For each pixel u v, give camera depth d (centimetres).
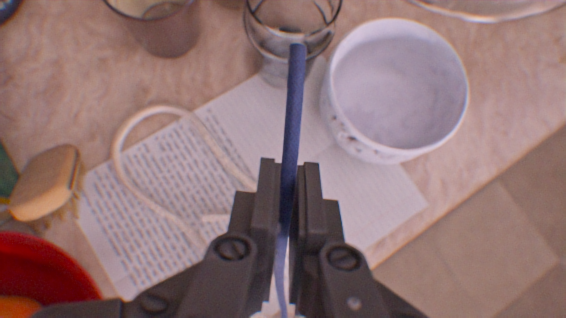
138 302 9.2
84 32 43.5
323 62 44.7
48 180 32.1
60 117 41.4
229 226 11.9
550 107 45.7
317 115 43.3
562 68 46.9
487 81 45.8
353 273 10.0
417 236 134.8
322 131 43.0
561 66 46.9
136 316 9.0
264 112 43.0
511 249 136.2
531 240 137.4
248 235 11.7
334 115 35.6
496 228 137.4
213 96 43.0
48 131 41.0
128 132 41.6
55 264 32.9
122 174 39.8
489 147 44.1
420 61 39.8
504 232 137.3
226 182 41.1
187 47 42.1
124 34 43.7
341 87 41.2
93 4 44.2
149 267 38.9
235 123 42.5
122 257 38.9
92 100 42.0
